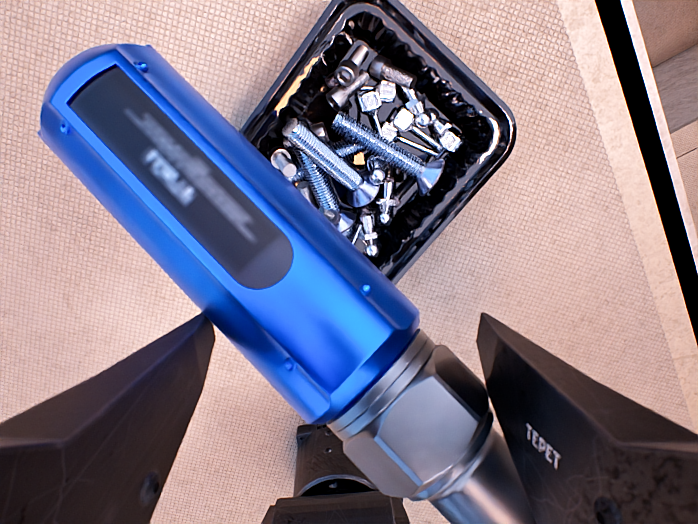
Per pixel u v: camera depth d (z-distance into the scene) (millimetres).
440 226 246
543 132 270
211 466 336
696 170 693
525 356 99
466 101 232
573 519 83
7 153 258
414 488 102
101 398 81
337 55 239
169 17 241
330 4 209
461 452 101
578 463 81
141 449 90
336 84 244
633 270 303
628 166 280
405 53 230
